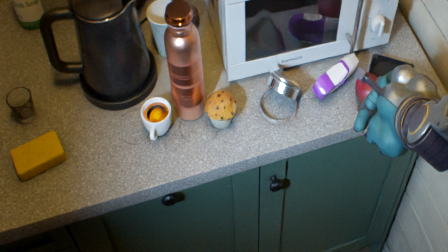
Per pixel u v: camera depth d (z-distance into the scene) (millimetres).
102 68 1091
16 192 1021
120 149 1108
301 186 1420
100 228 1163
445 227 1515
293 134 1192
